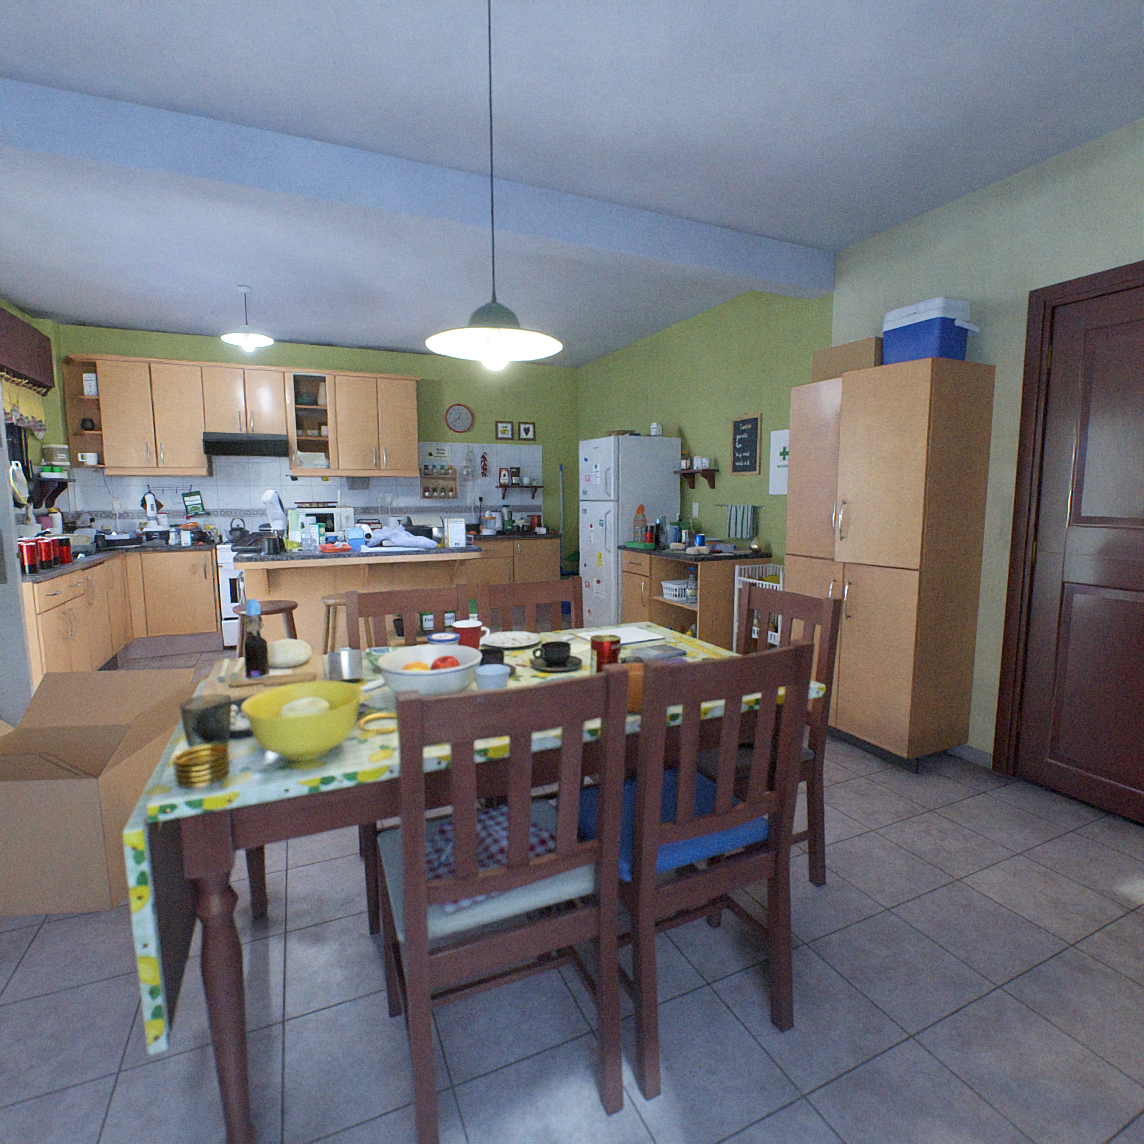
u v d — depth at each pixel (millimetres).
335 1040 1389
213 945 1052
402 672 1350
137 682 2297
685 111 2121
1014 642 2625
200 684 1693
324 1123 1200
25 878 1782
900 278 3034
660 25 1723
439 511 6052
